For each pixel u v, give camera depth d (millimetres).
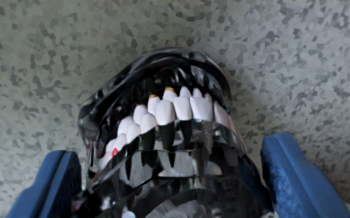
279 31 158
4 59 147
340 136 201
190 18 149
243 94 175
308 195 100
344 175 221
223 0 147
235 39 157
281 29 158
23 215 98
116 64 156
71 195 120
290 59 167
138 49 153
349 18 160
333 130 198
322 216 92
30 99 159
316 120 191
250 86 173
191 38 154
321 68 173
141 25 147
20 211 100
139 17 145
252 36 158
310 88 179
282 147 121
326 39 164
